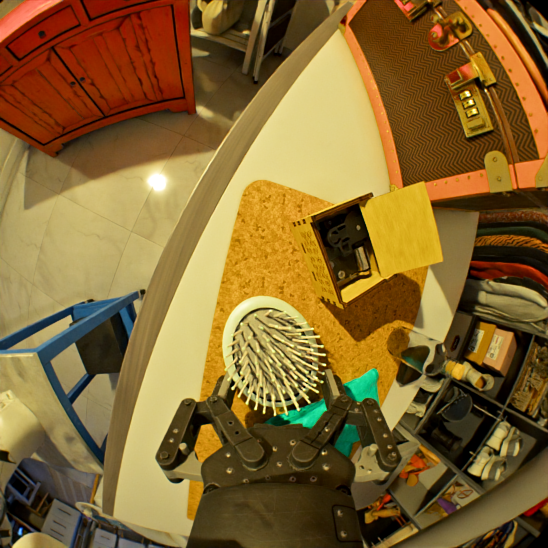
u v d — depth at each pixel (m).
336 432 0.108
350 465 0.079
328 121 0.186
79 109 0.584
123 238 1.001
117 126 0.897
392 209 0.141
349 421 0.125
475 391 0.581
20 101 0.294
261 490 0.053
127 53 0.420
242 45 0.806
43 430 0.257
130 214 0.995
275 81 0.169
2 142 0.466
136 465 0.180
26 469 0.781
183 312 0.177
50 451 0.263
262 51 0.761
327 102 0.184
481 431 0.570
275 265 0.188
